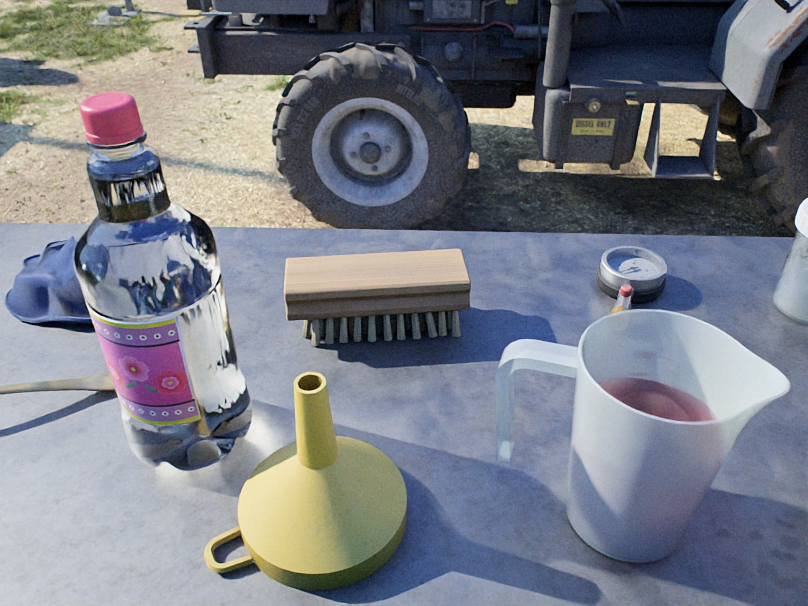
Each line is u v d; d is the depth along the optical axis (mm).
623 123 2060
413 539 457
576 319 644
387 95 2024
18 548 453
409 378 581
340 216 2254
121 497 485
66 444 525
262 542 429
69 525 467
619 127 2067
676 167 2069
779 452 515
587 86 2004
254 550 430
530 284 689
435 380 579
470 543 455
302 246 748
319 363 597
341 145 2176
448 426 537
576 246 745
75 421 544
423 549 451
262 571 438
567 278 697
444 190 2187
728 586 429
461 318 646
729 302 664
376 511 437
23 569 441
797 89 1856
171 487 492
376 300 594
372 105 2060
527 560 444
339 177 2221
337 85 2004
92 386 561
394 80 1989
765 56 1775
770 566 440
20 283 644
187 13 2303
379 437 529
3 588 431
